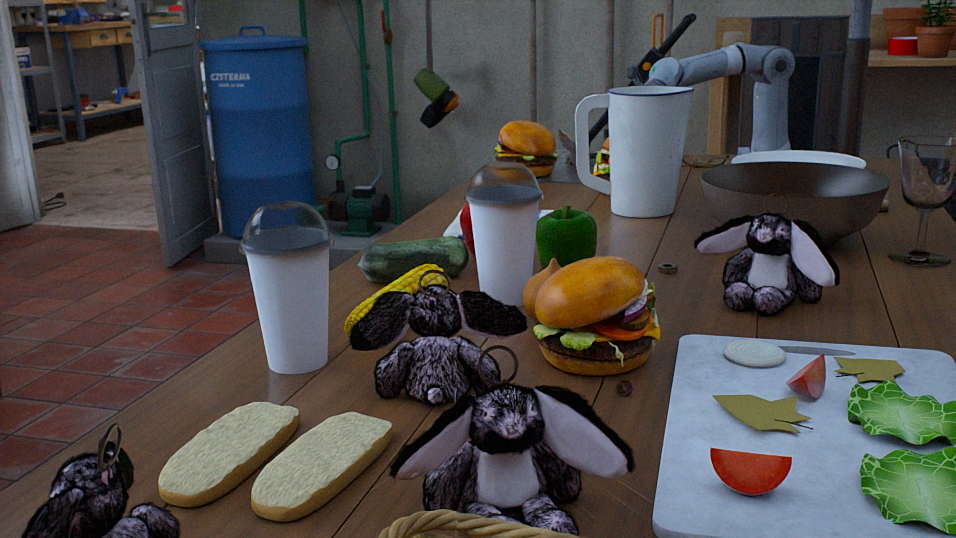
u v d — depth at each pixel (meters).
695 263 1.264
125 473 0.602
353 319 0.999
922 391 0.835
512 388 0.643
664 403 0.852
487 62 3.853
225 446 0.753
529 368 0.938
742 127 2.476
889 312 1.062
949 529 0.624
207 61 3.803
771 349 0.921
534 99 3.793
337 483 0.708
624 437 0.791
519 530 0.505
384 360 0.864
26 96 7.492
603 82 3.737
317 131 4.177
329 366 0.959
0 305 3.552
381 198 3.924
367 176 4.169
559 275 0.932
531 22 3.704
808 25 2.323
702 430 0.776
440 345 0.855
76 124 8.032
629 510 0.683
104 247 4.319
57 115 7.456
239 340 1.038
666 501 0.672
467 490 0.669
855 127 2.257
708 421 0.791
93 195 5.444
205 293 3.617
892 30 3.249
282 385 0.916
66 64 7.896
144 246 4.315
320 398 0.885
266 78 3.755
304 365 0.940
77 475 0.550
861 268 1.221
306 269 0.905
